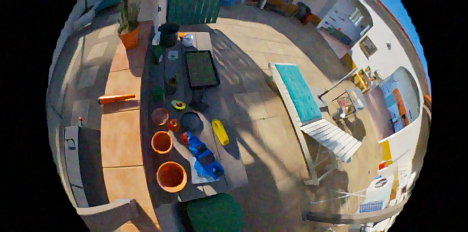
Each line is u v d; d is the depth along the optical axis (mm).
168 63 920
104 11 1903
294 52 3215
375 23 2596
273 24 3594
